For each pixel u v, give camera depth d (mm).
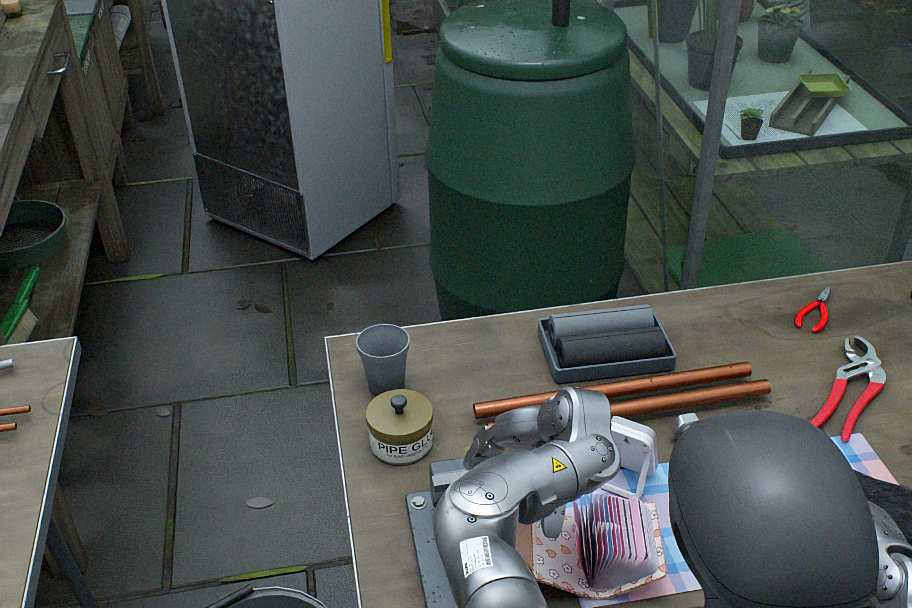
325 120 2913
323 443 2467
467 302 1996
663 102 2155
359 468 1299
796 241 2453
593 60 1711
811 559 550
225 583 2139
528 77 1699
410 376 1444
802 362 1453
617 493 1248
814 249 3110
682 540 664
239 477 2380
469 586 774
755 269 2360
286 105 2790
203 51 2882
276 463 2415
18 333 2315
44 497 1190
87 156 2906
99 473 2401
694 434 633
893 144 1988
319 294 2972
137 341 2808
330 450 2447
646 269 2417
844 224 3222
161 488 2357
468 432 1349
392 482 1278
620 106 1805
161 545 2220
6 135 1955
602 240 1921
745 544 559
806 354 1468
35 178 3035
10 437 1273
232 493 2340
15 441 1267
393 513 1236
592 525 1143
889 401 1383
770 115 2068
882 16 4651
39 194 2882
